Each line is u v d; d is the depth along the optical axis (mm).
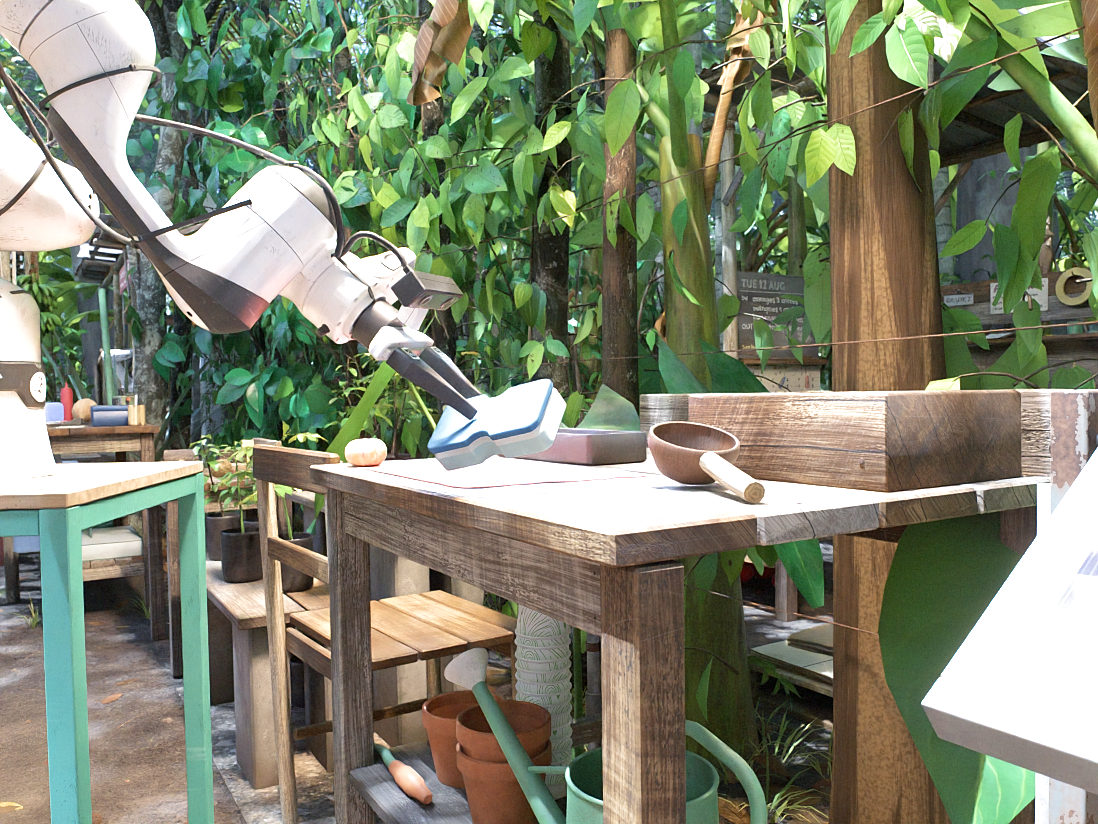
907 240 1424
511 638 1629
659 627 668
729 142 4771
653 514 733
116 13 758
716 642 2025
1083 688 499
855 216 1454
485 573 892
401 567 2102
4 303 1018
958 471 913
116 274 8952
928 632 976
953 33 1253
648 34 1866
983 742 523
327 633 1639
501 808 1075
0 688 2642
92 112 765
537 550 800
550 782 1190
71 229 1039
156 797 1905
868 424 870
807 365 5171
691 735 778
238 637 2016
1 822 1791
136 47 773
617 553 648
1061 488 697
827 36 1509
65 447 3376
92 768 2058
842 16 1121
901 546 1055
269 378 4063
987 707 519
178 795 1914
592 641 1643
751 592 3780
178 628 2717
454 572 957
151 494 1082
